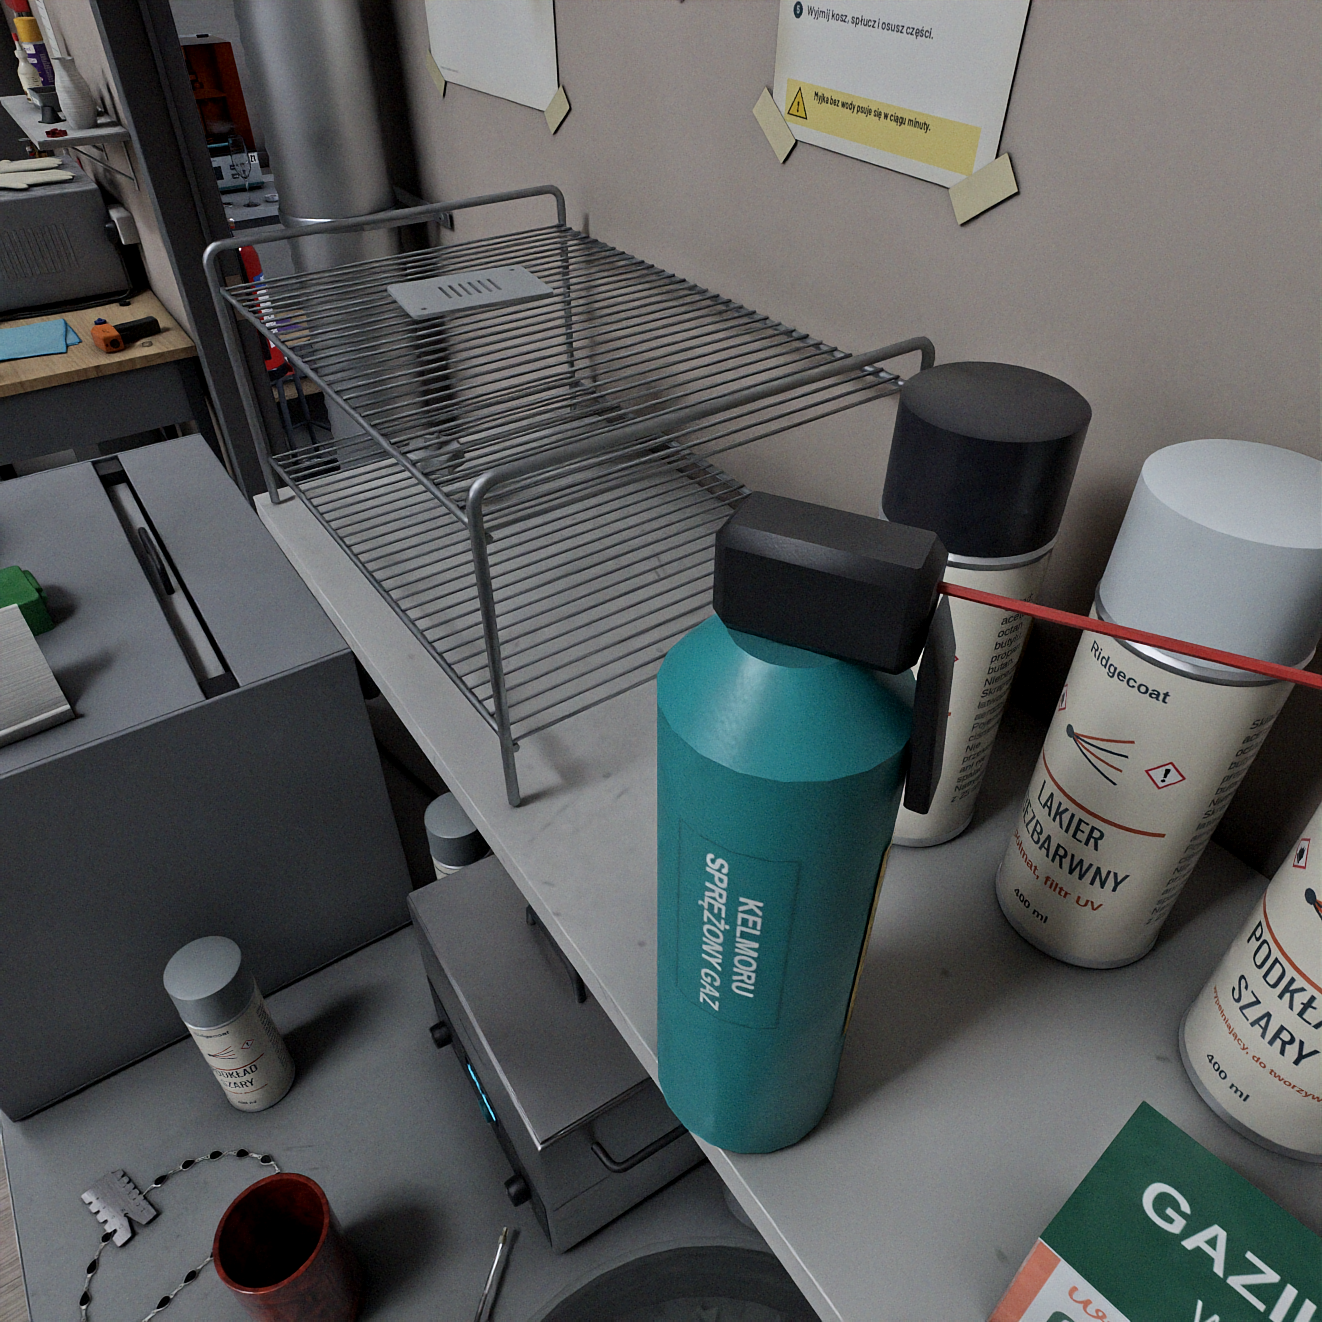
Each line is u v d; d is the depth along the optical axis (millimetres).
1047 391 335
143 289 2662
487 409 978
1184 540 277
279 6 764
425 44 805
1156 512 283
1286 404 351
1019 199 409
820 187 500
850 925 258
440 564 612
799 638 214
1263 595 272
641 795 460
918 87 429
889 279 484
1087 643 327
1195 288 363
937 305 465
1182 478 287
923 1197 321
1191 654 187
